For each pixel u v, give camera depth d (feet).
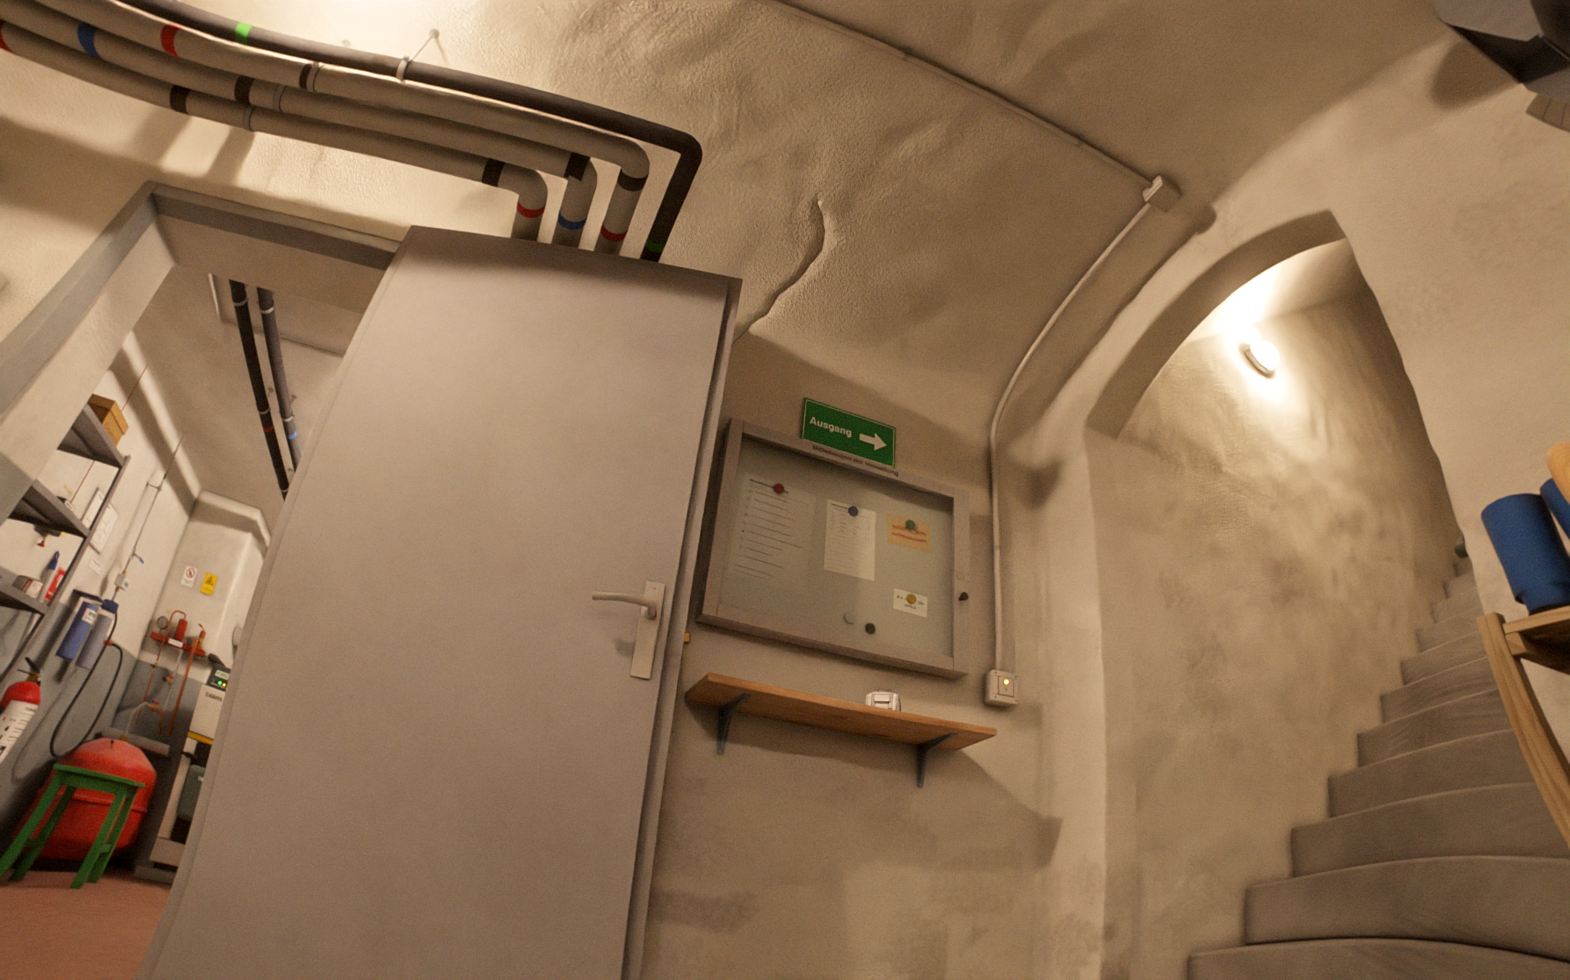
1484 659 7.442
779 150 6.874
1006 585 8.006
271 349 9.588
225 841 4.047
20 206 5.612
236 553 14.418
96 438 8.400
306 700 4.650
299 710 4.605
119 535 11.116
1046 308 8.090
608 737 5.052
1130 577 7.587
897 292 7.971
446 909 4.271
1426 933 4.759
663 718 5.236
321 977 3.831
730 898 5.704
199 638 13.156
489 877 4.443
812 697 6.010
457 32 5.821
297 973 3.801
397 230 7.009
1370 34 4.558
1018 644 7.757
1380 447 11.788
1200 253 6.896
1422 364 4.291
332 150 6.517
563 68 6.199
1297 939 5.723
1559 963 3.886
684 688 6.341
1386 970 4.299
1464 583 10.587
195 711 11.585
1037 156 6.683
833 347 8.257
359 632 4.965
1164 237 7.216
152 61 5.159
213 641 13.463
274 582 4.952
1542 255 3.639
